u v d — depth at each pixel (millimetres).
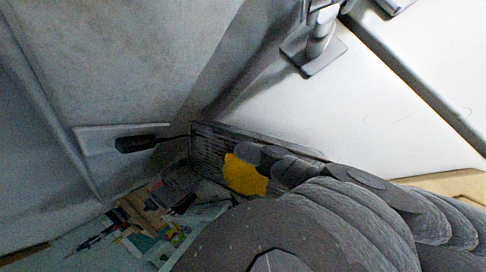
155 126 148
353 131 140
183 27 72
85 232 1095
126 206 701
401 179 136
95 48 60
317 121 152
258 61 195
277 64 144
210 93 207
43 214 315
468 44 87
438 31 90
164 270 198
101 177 224
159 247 314
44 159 143
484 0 78
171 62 89
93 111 91
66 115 83
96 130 103
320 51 110
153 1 56
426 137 116
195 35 80
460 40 87
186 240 252
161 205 316
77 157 132
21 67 53
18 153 118
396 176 140
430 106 114
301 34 118
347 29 109
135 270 268
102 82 76
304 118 157
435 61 96
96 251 1067
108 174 229
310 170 50
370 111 126
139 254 1207
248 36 137
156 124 149
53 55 55
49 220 397
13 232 318
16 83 66
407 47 99
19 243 469
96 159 156
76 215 565
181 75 105
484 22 81
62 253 962
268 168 64
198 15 71
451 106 102
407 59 101
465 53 89
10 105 82
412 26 94
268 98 167
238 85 235
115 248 1143
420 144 120
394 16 95
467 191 110
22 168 138
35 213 280
